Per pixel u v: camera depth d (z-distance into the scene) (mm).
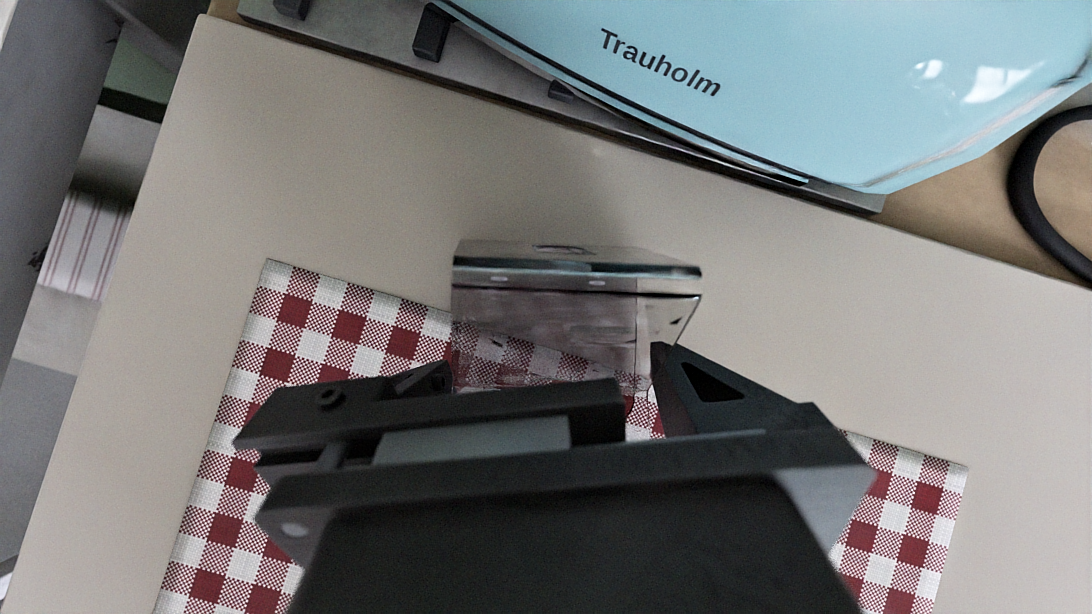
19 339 765
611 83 148
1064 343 170
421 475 64
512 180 165
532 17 138
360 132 164
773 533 52
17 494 998
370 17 167
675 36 119
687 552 51
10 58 214
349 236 163
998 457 168
